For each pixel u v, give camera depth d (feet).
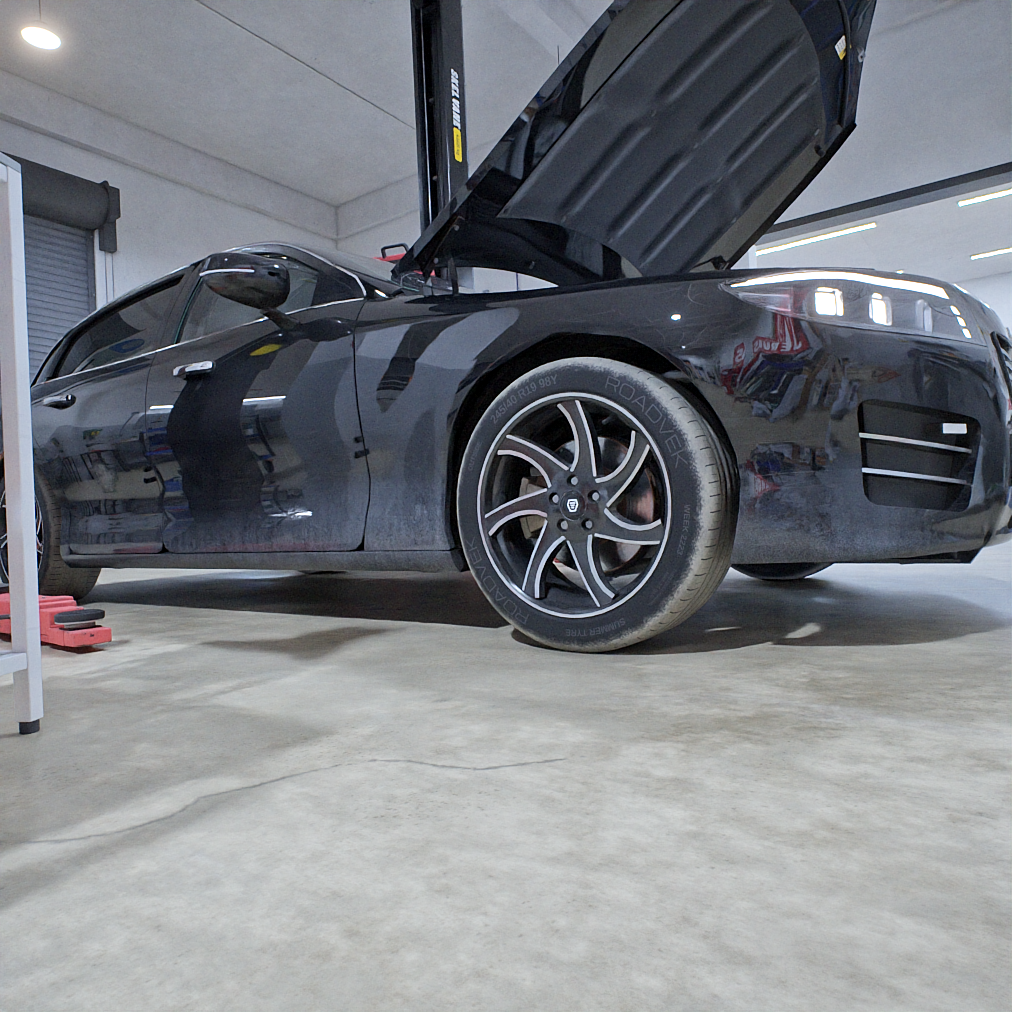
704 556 4.823
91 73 23.152
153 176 27.104
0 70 22.748
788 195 9.513
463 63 16.438
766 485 4.733
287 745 3.463
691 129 7.606
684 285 4.903
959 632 5.519
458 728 3.613
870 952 1.681
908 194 20.479
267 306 7.108
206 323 9.239
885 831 2.287
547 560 5.603
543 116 6.246
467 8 20.978
